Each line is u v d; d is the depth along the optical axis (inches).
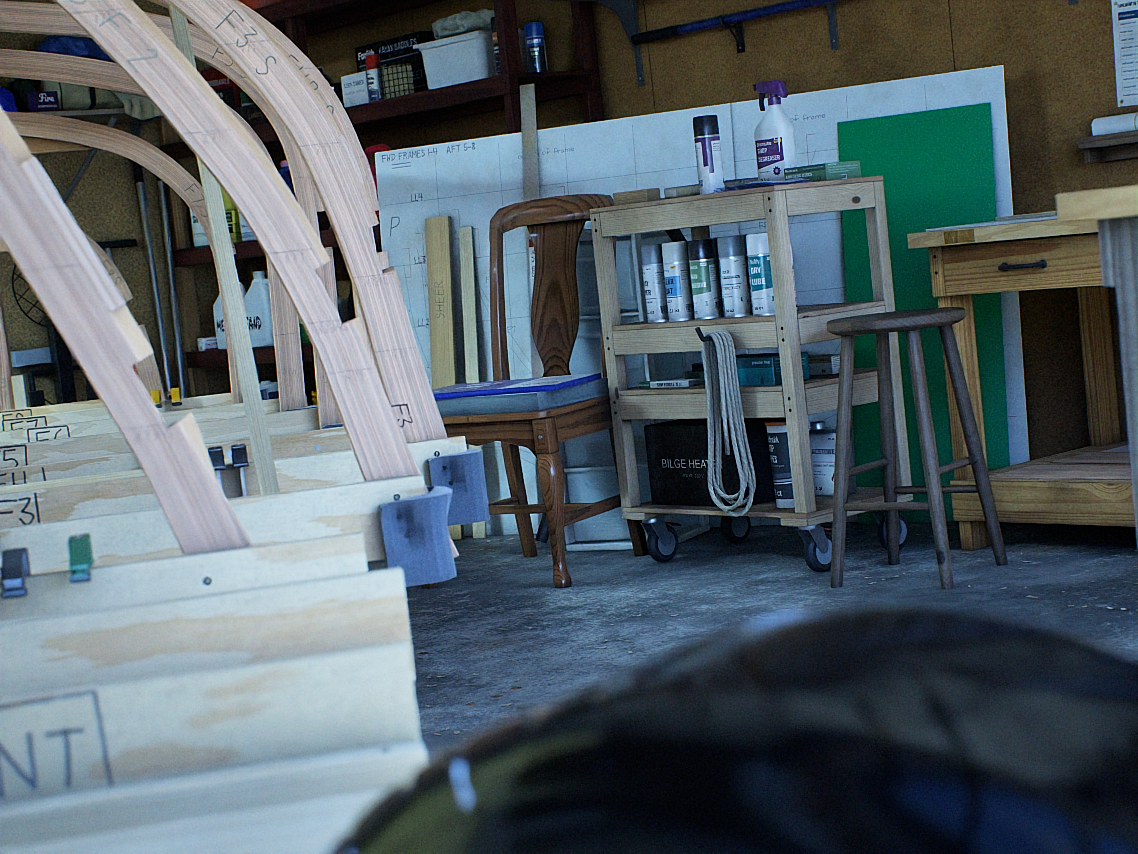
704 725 33.62
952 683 34.61
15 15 193.93
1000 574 190.21
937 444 225.51
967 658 35.95
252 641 89.28
